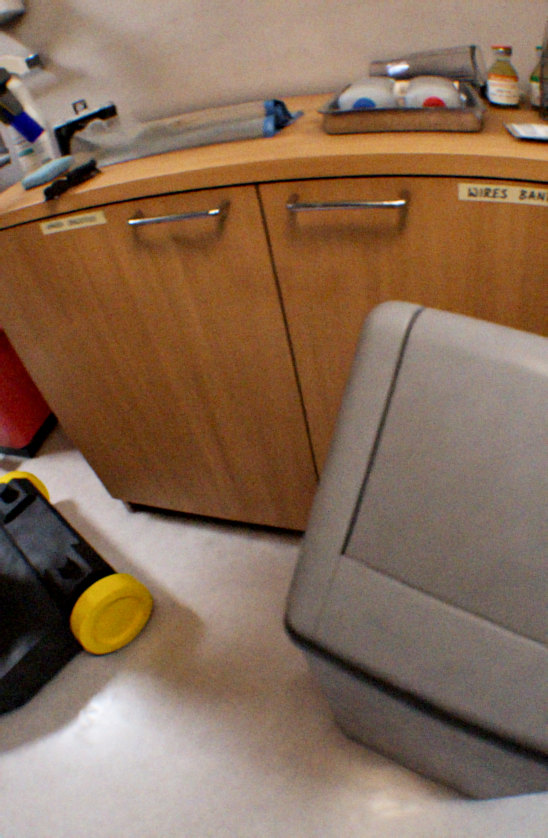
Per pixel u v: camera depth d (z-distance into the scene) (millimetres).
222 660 1022
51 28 807
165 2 739
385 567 354
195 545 1248
